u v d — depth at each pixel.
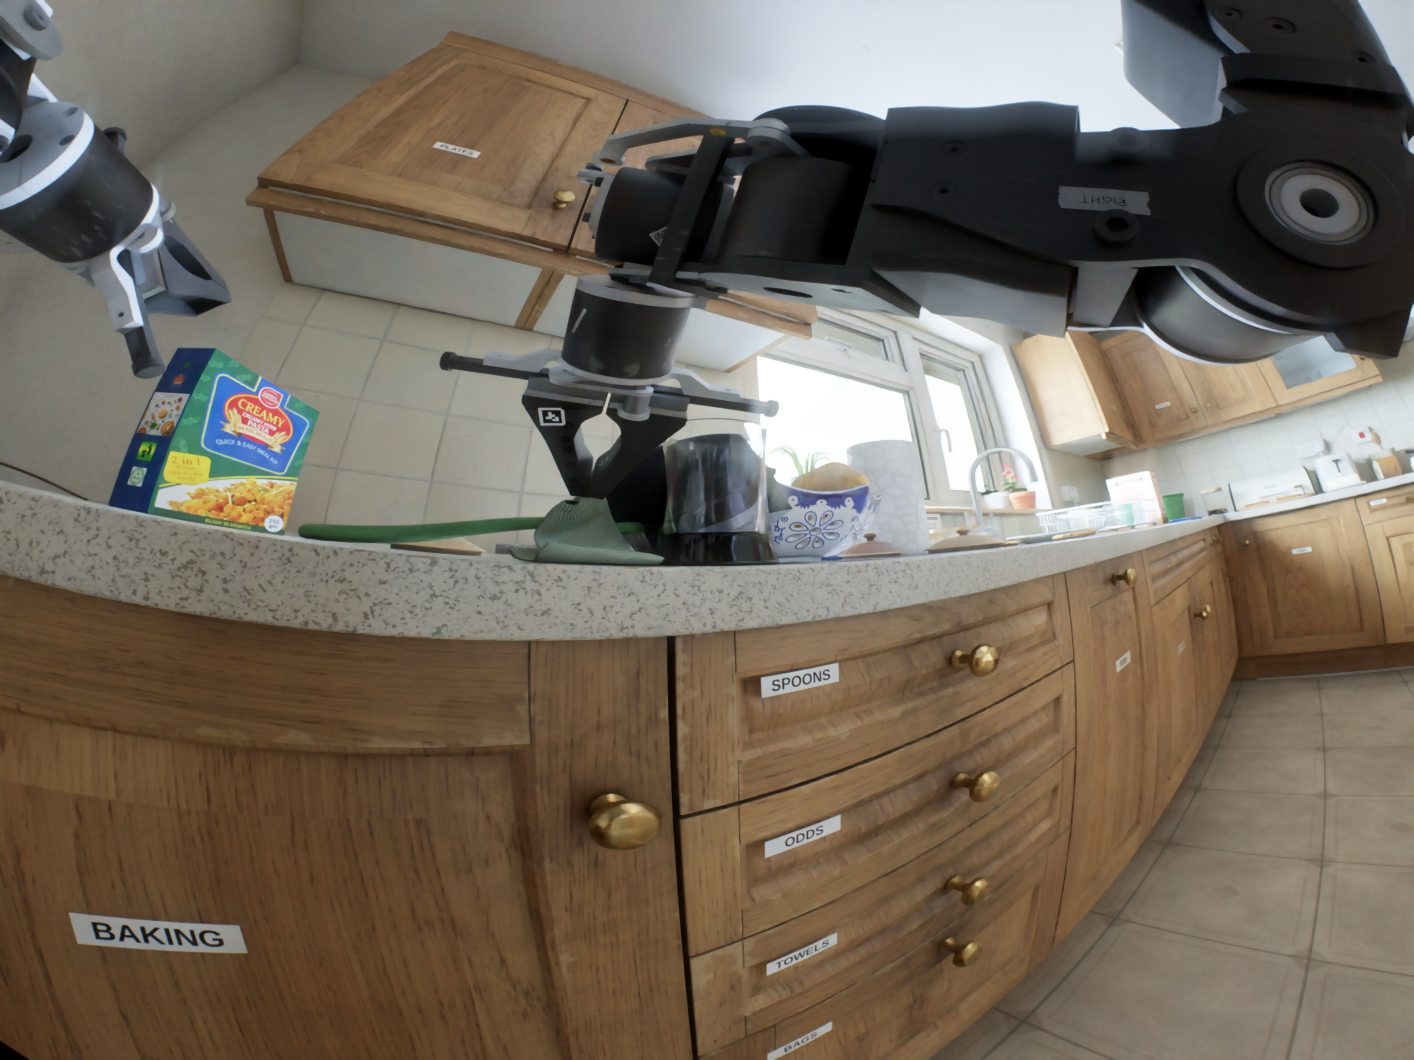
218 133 0.630
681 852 0.157
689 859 0.155
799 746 0.224
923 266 0.105
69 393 0.379
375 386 0.691
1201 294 0.076
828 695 0.252
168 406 0.178
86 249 0.084
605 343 0.208
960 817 0.247
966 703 0.306
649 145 0.893
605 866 0.136
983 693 0.321
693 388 0.250
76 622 0.081
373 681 0.143
